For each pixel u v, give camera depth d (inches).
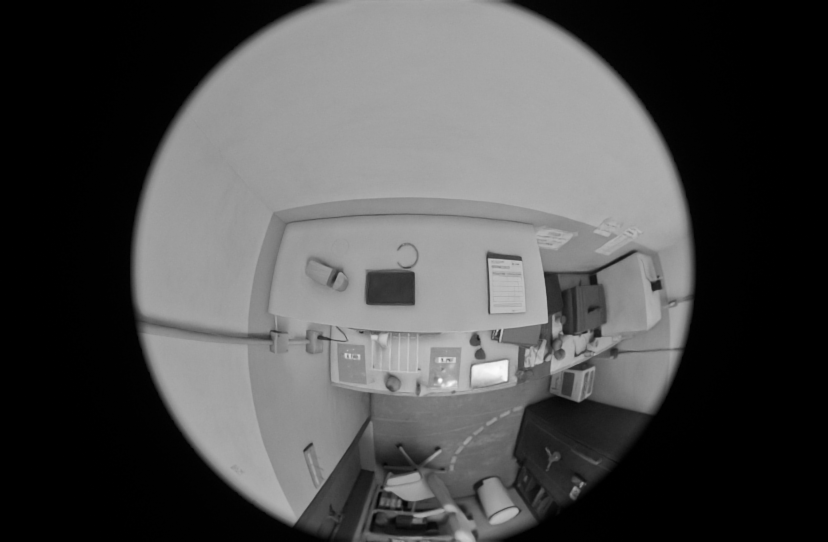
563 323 29.56
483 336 32.57
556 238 20.95
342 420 31.75
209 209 7.24
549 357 28.57
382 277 16.57
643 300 13.64
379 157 11.85
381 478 41.83
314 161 11.35
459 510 13.31
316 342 25.30
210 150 5.12
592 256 25.08
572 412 31.31
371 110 7.82
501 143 9.54
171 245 3.61
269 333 16.30
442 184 14.67
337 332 33.40
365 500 23.31
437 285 16.72
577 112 4.48
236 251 11.60
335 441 24.96
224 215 9.30
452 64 4.59
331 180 13.82
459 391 29.30
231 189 9.43
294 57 2.75
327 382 29.48
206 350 6.33
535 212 16.52
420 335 31.10
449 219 18.83
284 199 15.26
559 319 30.68
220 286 9.40
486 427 51.65
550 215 16.39
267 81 3.40
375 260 17.60
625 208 9.83
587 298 27.41
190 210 5.07
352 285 16.88
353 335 33.24
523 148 9.39
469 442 49.45
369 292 16.17
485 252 17.61
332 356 31.82
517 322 15.33
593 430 15.60
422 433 52.56
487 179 13.39
